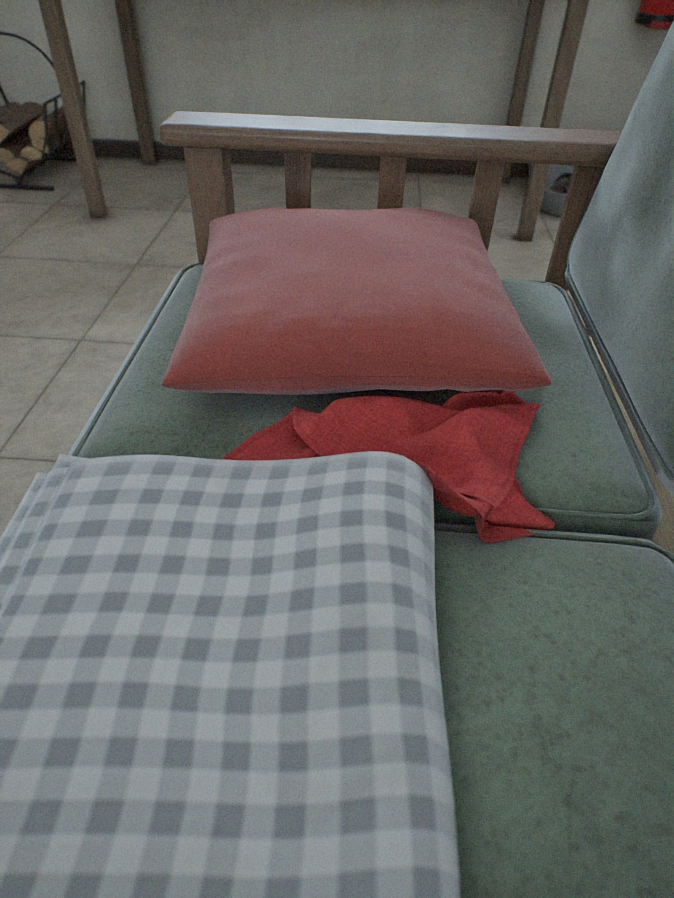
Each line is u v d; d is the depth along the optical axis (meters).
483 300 0.675
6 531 0.524
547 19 2.273
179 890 0.323
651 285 0.659
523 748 0.412
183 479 0.547
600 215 0.812
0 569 0.487
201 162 0.940
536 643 0.477
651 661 0.469
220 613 0.449
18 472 1.223
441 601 0.506
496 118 2.499
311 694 0.395
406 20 2.306
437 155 0.894
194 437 0.652
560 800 0.387
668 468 0.624
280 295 0.660
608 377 0.989
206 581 0.471
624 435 0.704
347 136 0.887
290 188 0.975
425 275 0.686
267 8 2.313
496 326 0.652
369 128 0.903
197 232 1.013
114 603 0.453
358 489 0.512
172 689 0.406
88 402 1.397
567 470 0.634
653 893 0.355
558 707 0.435
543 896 0.350
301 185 0.971
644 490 0.639
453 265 0.712
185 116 0.928
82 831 0.343
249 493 0.537
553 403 0.714
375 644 0.410
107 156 2.700
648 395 0.633
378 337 0.628
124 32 2.325
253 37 2.377
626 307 0.706
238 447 0.637
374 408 0.652
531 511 0.589
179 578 0.472
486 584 0.521
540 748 0.412
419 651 0.412
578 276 0.863
